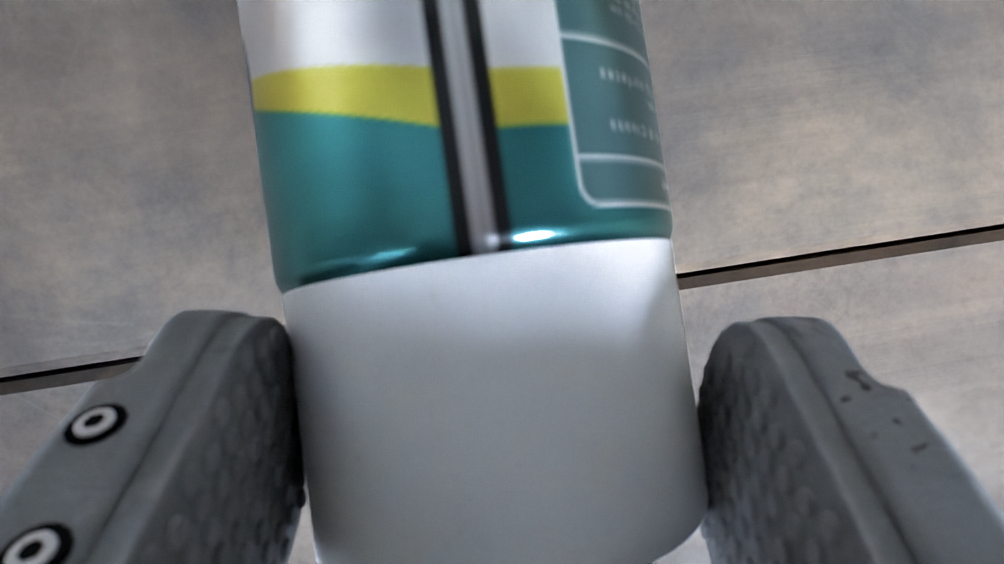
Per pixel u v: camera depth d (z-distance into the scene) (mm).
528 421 75
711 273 197
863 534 55
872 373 199
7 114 175
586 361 77
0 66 174
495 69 76
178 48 176
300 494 95
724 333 88
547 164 76
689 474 86
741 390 82
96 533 53
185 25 176
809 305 196
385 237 76
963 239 199
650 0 185
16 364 180
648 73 95
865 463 60
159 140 178
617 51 85
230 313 79
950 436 202
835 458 61
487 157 75
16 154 176
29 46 174
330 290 80
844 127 192
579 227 78
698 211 191
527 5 77
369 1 76
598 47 82
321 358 82
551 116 77
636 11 93
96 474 57
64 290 179
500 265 75
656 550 79
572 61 79
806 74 190
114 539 53
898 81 192
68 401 182
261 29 85
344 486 81
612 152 82
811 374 70
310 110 80
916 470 59
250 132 180
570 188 77
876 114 192
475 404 74
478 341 75
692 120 188
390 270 76
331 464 82
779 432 70
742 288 194
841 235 195
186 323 75
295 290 86
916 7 191
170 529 58
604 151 81
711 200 191
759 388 76
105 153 177
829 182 193
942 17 191
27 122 175
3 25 173
